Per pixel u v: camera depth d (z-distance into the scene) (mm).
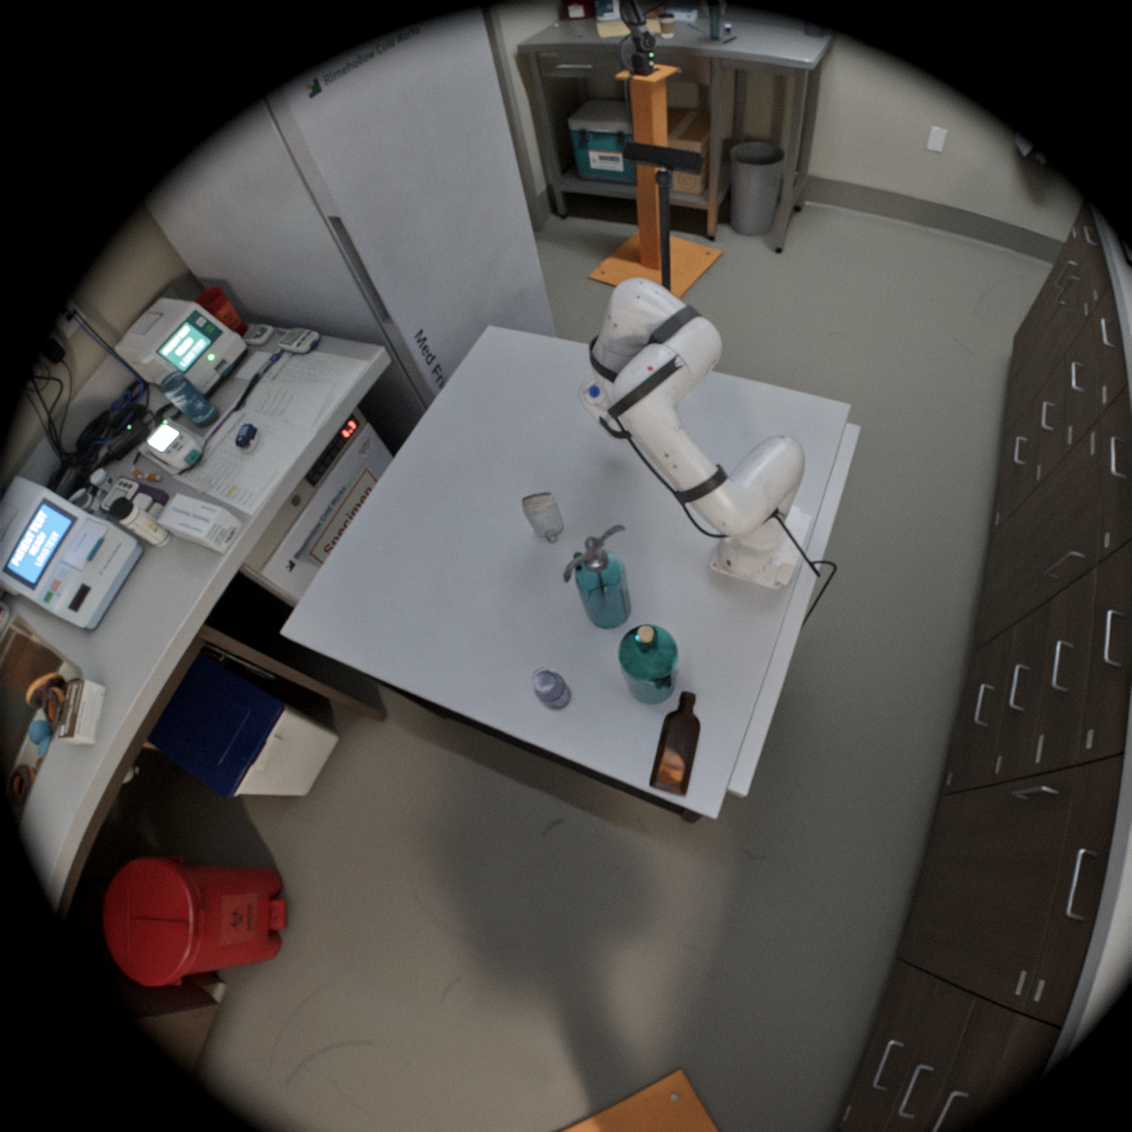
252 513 1019
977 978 905
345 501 1298
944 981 1011
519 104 2167
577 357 1230
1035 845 910
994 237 2348
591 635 959
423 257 1142
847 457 1058
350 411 1147
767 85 2164
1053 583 1182
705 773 850
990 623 1473
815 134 2292
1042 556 1279
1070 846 811
